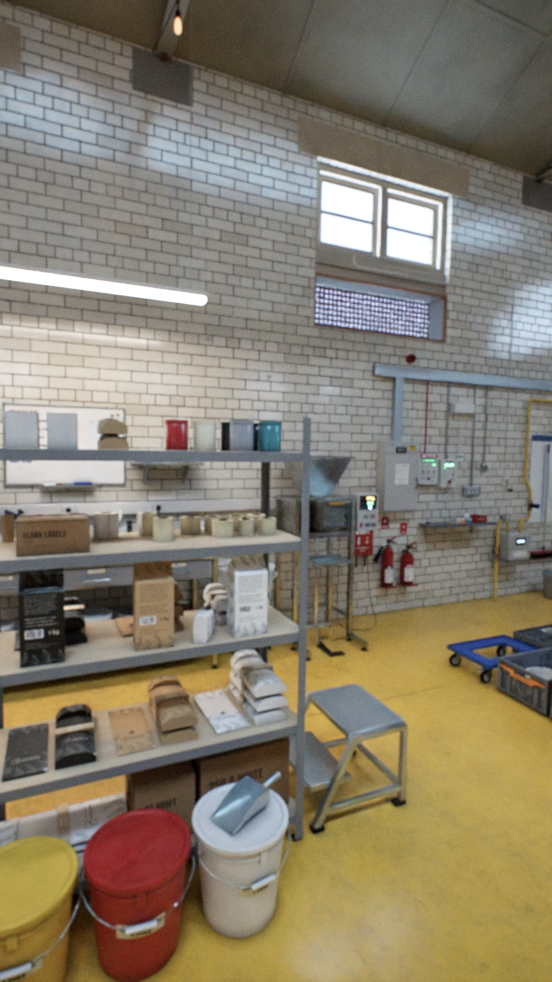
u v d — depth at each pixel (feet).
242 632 6.657
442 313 17.625
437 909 6.088
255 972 5.320
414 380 17.149
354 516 14.421
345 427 16.197
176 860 5.339
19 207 12.083
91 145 12.607
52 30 12.077
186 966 5.371
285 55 13.652
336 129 15.252
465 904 6.161
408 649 14.120
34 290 12.346
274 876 5.670
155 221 13.362
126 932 4.995
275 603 14.987
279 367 15.114
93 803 6.859
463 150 17.148
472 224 17.637
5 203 11.962
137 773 6.595
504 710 10.841
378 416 16.674
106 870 5.199
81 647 6.221
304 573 6.827
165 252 13.527
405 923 5.900
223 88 13.811
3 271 9.833
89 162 12.618
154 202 13.315
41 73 12.054
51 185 12.320
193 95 13.506
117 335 13.199
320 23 13.144
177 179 13.506
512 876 6.581
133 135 12.982
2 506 12.283
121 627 6.842
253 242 14.490
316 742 8.394
